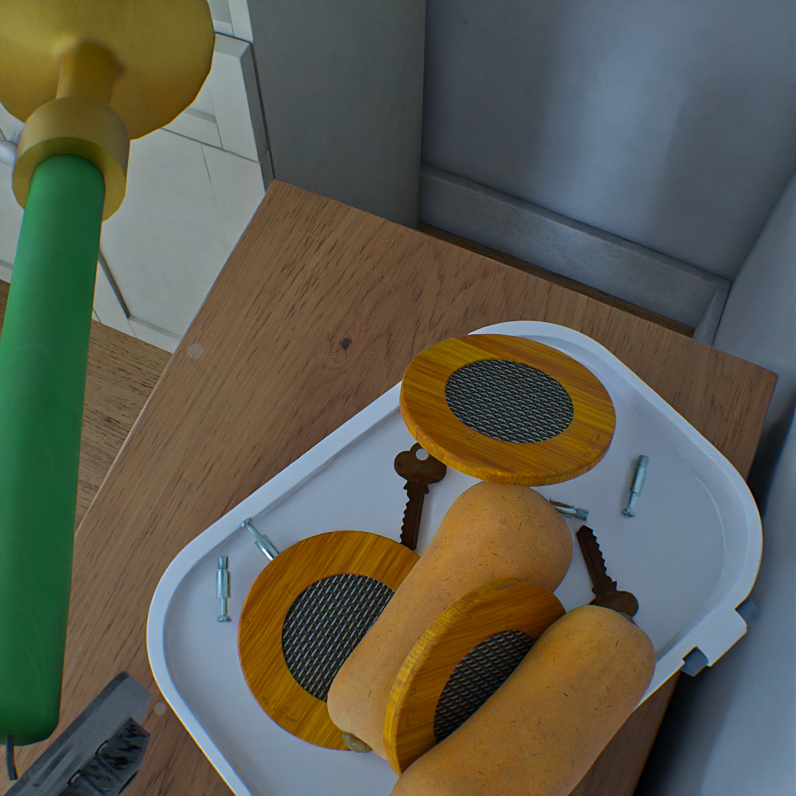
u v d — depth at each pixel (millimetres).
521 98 1365
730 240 1431
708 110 1228
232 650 482
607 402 496
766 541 666
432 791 377
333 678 466
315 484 513
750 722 521
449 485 512
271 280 768
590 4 1161
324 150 1109
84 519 699
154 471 712
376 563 484
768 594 603
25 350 225
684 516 504
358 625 475
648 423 523
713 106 1218
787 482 674
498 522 441
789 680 487
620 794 626
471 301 760
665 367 738
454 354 512
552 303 758
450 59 1355
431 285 765
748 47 1108
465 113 1445
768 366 927
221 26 822
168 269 1285
